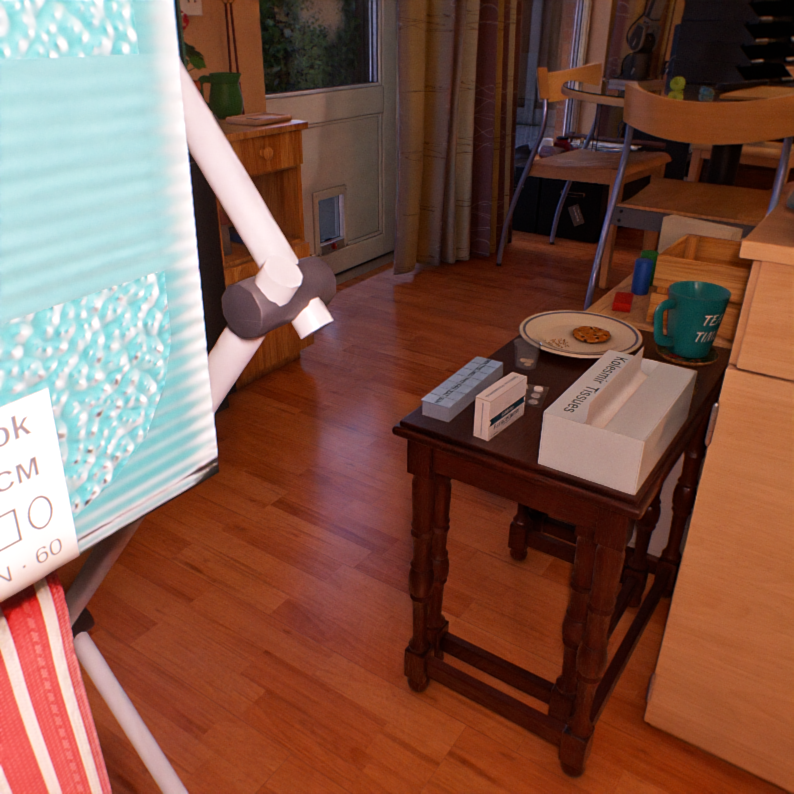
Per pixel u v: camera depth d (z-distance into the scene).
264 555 1.503
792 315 0.751
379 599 1.391
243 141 1.853
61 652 0.179
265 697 1.191
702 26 2.643
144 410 0.117
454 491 1.706
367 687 1.209
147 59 0.101
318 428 1.964
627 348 1.145
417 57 2.722
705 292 1.154
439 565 1.141
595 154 3.144
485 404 0.907
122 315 0.108
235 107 2.020
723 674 0.962
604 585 0.897
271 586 1.422
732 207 2.270
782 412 0.792
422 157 2.915
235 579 1.439
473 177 3.188
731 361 0.821
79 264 0.100
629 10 4.305
